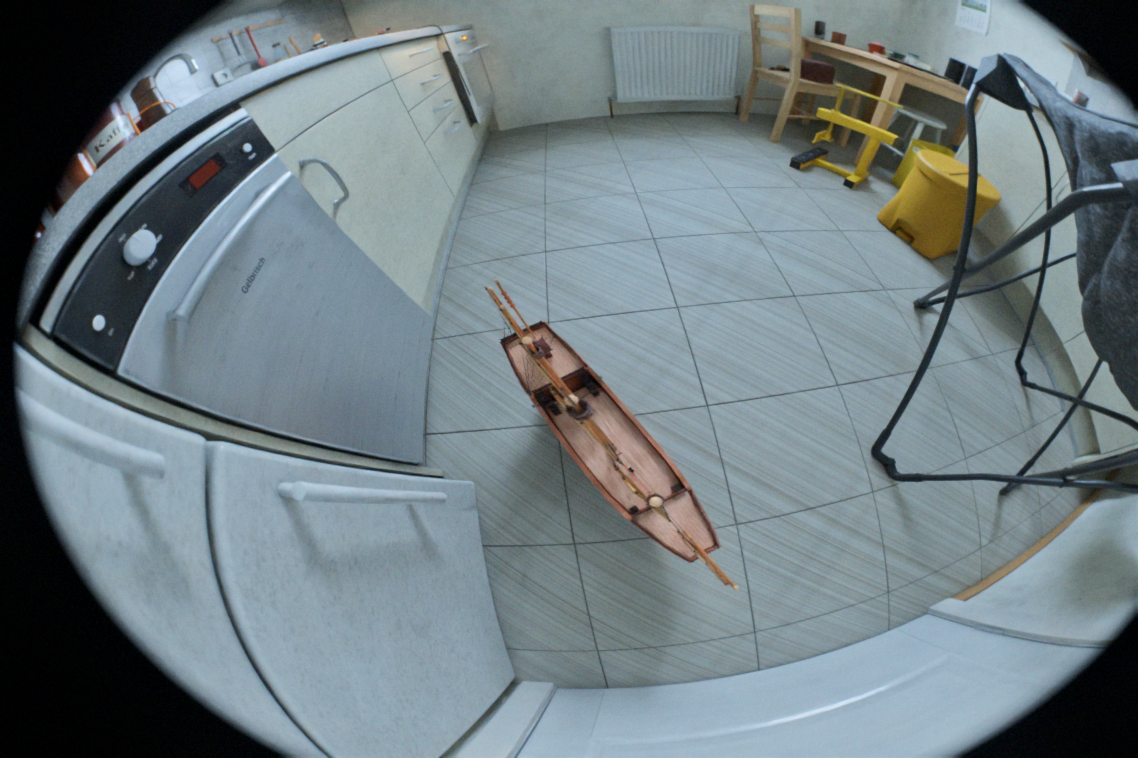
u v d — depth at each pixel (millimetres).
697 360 864
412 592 361
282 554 200
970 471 646
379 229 633
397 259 710
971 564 510
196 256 207
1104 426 435
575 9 898
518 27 976
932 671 218
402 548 393
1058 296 620
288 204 351
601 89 1504
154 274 148
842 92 881
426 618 352
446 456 778
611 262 1040
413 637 299
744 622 546
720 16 955
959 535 565
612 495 609
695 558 485
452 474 755
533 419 814
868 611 511
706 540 509
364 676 170
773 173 1279
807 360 844
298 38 381
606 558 649
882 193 1218
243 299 292
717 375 841
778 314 916
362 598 268
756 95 1558
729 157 1356
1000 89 208
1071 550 297
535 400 645
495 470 758
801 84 1058
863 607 520
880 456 686
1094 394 495
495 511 710
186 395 197
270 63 368
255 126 219
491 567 642
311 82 287
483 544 670
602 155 1404
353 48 303
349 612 233
